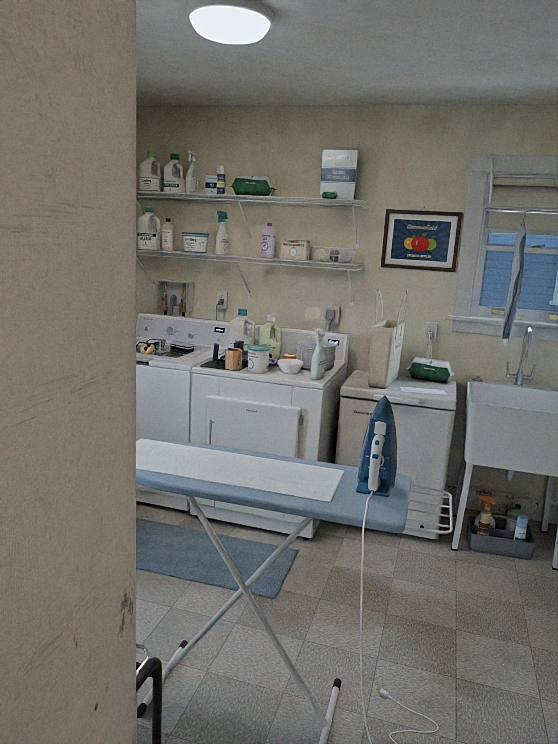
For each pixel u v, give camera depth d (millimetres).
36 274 362
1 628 370
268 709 2039
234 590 2713
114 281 446
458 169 3338
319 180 3574
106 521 477
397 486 1827
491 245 3419
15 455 363
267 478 1819
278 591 2716
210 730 1939
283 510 1658
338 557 3050
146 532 3176
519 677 2265
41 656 414
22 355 358
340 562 3004
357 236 3578
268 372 3138
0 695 376
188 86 3227
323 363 3040
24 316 356
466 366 3552
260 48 2507
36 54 339
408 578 2895
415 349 3619
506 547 3139
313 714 2029
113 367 459
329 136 3504
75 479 428
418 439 3122
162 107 3764
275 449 3063
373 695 2131
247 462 1939
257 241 3766
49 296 376
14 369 353
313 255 3680
